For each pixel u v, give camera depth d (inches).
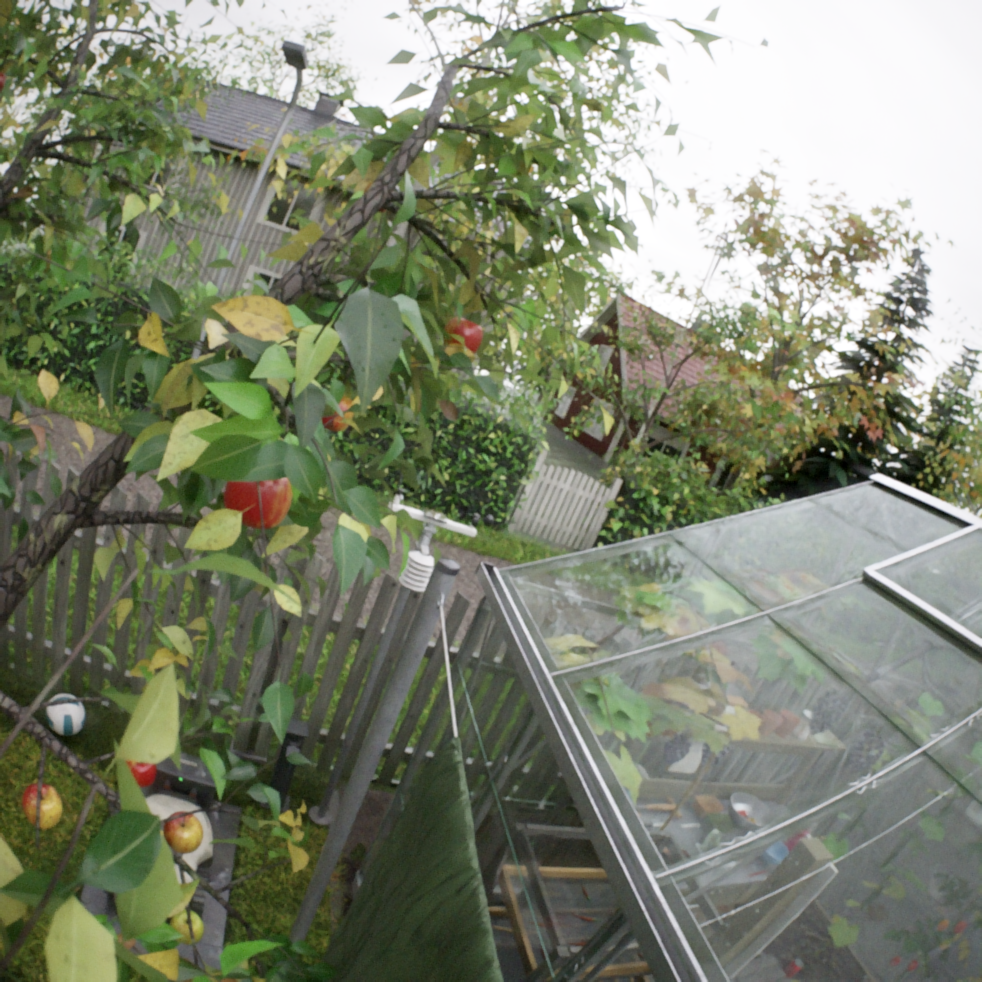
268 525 21.57
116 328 21.96
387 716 47.53
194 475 27.68
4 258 14.70
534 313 45.11
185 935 26.32
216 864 77.77
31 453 37.79
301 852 35.47
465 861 24.94
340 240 30.50
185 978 20.56
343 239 30.58
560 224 33.80
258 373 16.61
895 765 32.79
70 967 3.45
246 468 14.26
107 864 5.38
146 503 85.54
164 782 83.67
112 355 18.92
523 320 41.43
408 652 46.06
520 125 34.84
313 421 16.40
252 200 227.82
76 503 29.90
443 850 26.49
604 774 40.18
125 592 89.16
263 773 103.68
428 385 43.64
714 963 23.73
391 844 34.66
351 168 38.22
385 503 299.85
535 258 38.93
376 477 42.98
